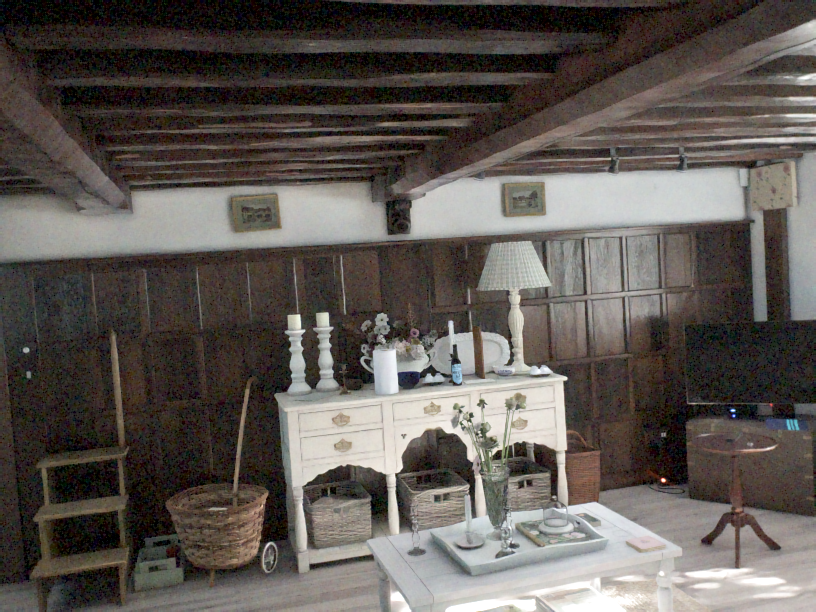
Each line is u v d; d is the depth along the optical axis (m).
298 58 2.039
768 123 3.585
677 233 5.155
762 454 4.515
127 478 4.277
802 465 4.381
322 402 4.037
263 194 4.481
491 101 2.552
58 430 4.231
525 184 4.867
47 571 3.695
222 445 4.457
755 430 4.528
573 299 4.975
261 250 4.415
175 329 4.366
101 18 1.580
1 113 1.679
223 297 4.427
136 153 3.209
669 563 2.751
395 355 4.176
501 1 1.525
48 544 3.914
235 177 4.006
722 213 5.266
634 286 5.096
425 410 4.174
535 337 4.932
